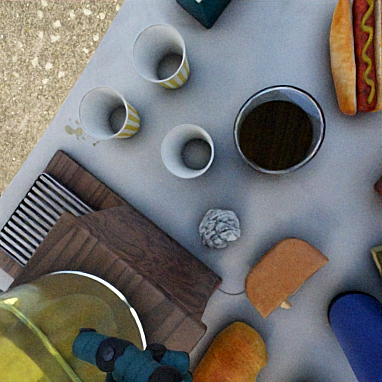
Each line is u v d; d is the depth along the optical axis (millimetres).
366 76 452
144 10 553
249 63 526
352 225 511
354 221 510
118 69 568
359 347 389
